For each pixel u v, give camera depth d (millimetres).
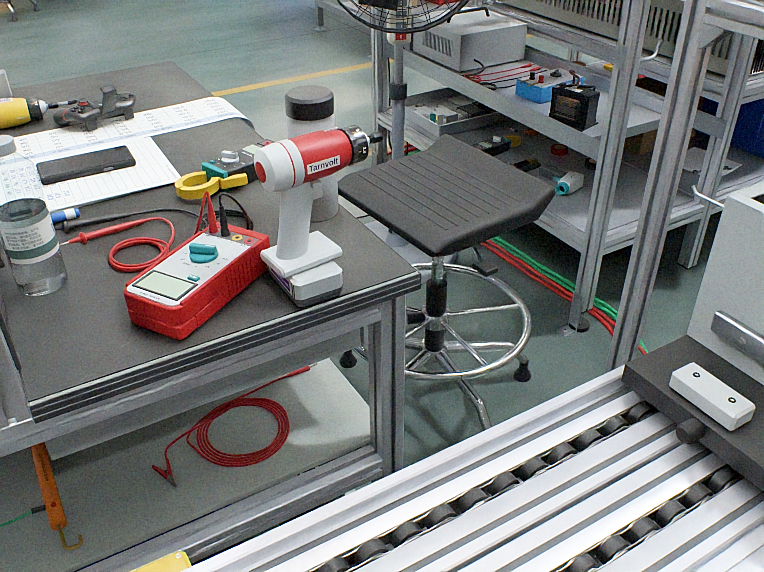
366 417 1193
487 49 2412
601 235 1889
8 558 971
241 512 1061
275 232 1042
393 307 990
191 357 828
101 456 1125
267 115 3468
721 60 1958
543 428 764
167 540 1010
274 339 880
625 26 1590
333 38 4567
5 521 1022
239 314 878
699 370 742
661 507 679
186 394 982
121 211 1100
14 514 1032
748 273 730
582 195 2125
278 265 870
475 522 665
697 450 734
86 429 925
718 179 2044
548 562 630
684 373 738
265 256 890
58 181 1168
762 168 2274
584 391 783
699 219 2105
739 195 725
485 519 667
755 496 685
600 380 798
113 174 1193
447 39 2401
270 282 935
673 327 2067
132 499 1055
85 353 818
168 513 1034
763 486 667
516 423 744
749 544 649
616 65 1646
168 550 996
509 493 694
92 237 1019
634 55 1622
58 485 1076
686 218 2064
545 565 627
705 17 806
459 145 1661
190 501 1052
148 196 1140
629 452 734
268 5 5324
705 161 2027
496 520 667
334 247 902
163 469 1102
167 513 1034
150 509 1040
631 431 759
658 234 988
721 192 2146
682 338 821
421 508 680
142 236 1036
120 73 1658
